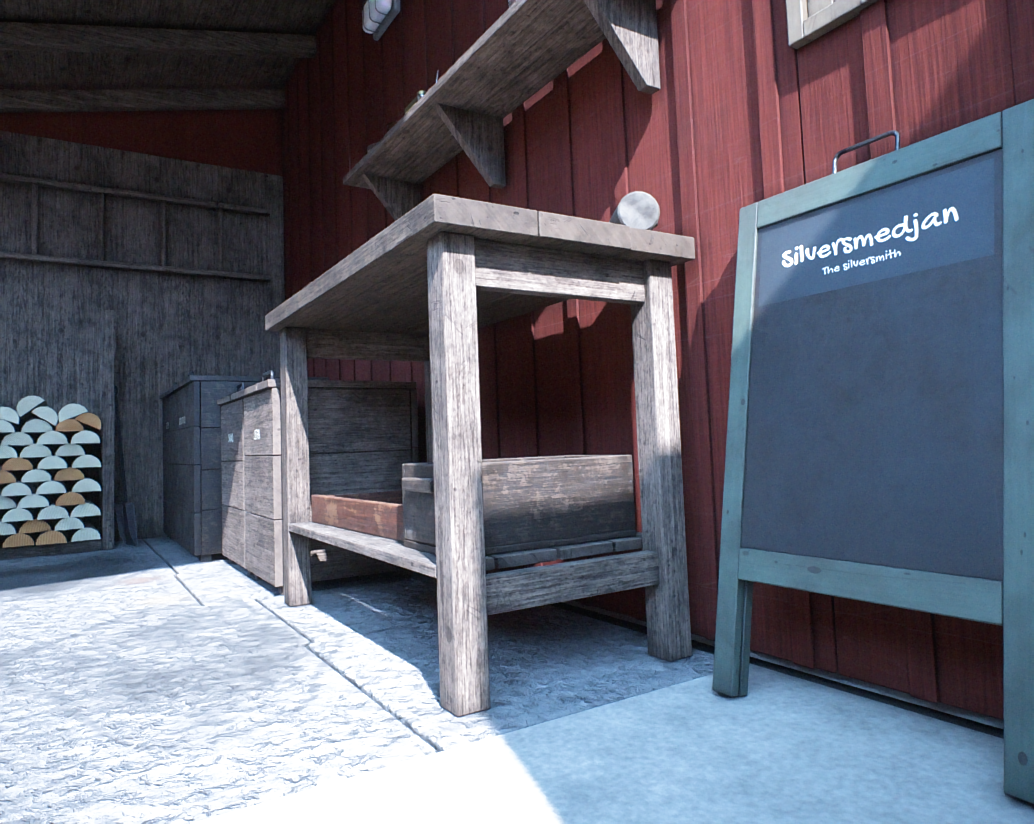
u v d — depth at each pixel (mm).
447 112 1938
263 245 4035
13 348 3385
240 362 3920
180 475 3072
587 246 1264
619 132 1608
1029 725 778
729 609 1142
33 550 3092
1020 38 931
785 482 1099
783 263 1173
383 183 2434
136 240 3697
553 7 1521
